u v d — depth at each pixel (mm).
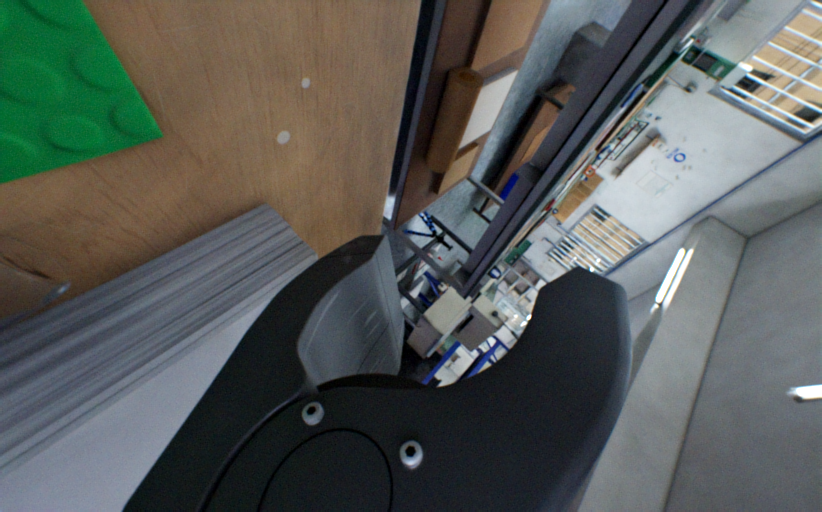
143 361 208
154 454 281
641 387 3223
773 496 2202
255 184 264
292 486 58
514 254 7240
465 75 1465
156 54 163
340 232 429
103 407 192
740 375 3085
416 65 1520
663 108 4604
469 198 3971
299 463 61
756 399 2784
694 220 5122
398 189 1983
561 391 67
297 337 85
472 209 4515
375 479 57
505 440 60
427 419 64
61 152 160
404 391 70
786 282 3547
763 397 2751
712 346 3668
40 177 164
